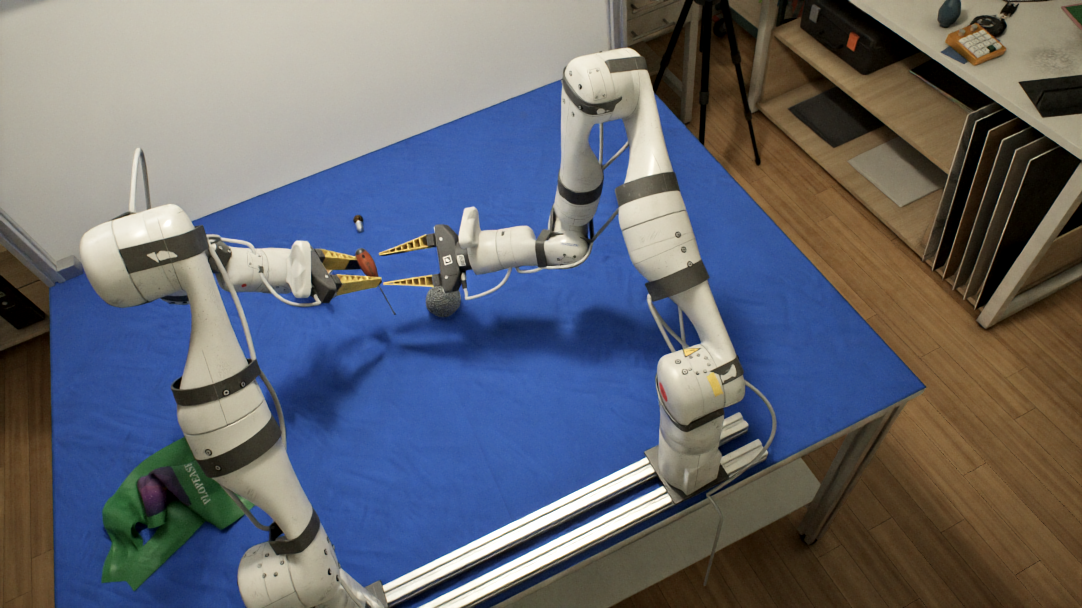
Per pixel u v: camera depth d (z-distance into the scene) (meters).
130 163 1.588
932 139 2.274
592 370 1.381
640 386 1.348
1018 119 1.967
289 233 1.695
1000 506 1.977
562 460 1.279
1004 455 2.058
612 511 1.184
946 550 1.927
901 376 1.298
